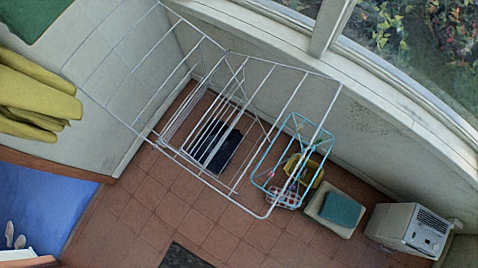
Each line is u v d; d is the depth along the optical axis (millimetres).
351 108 957
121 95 1197
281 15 843
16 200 1497
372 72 801
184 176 1575
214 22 953
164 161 1605
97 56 901
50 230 1440
